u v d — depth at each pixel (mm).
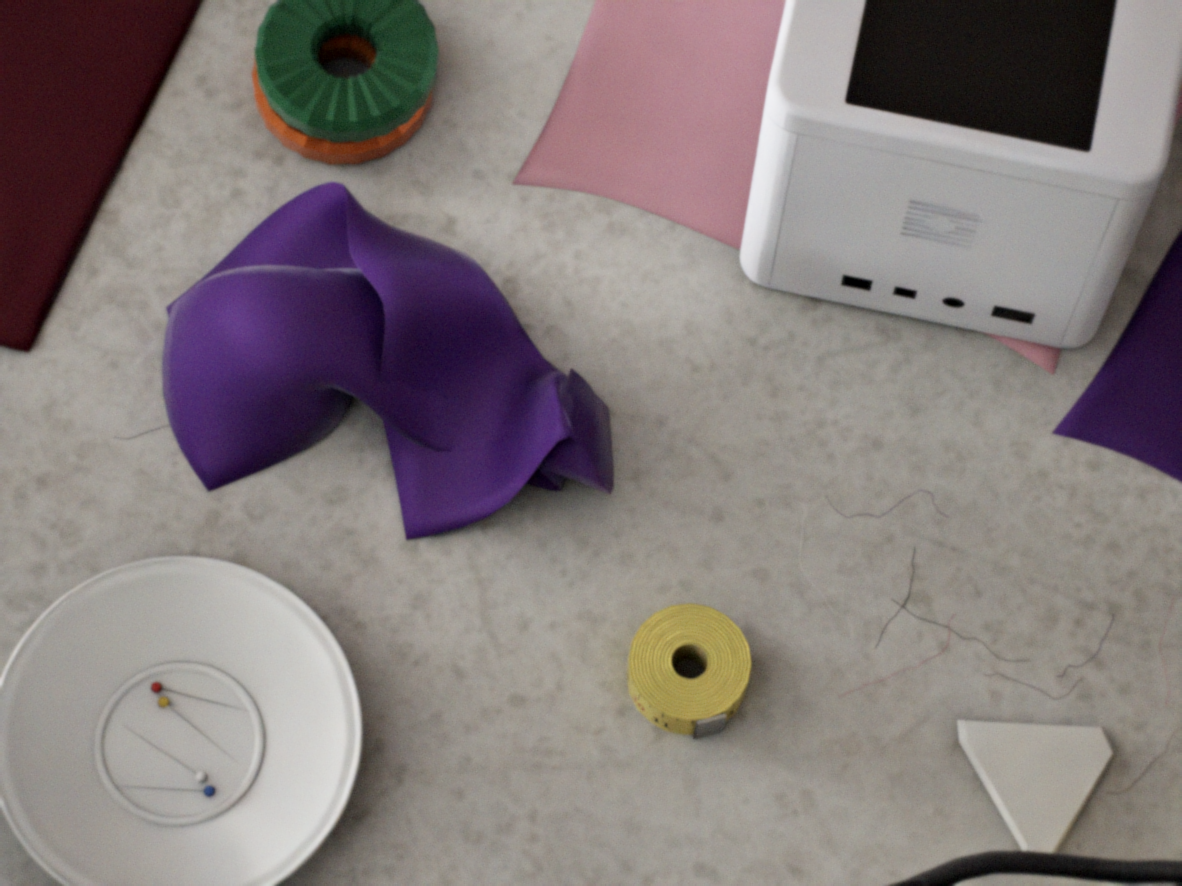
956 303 1124
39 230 1144
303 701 1074
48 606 1096
